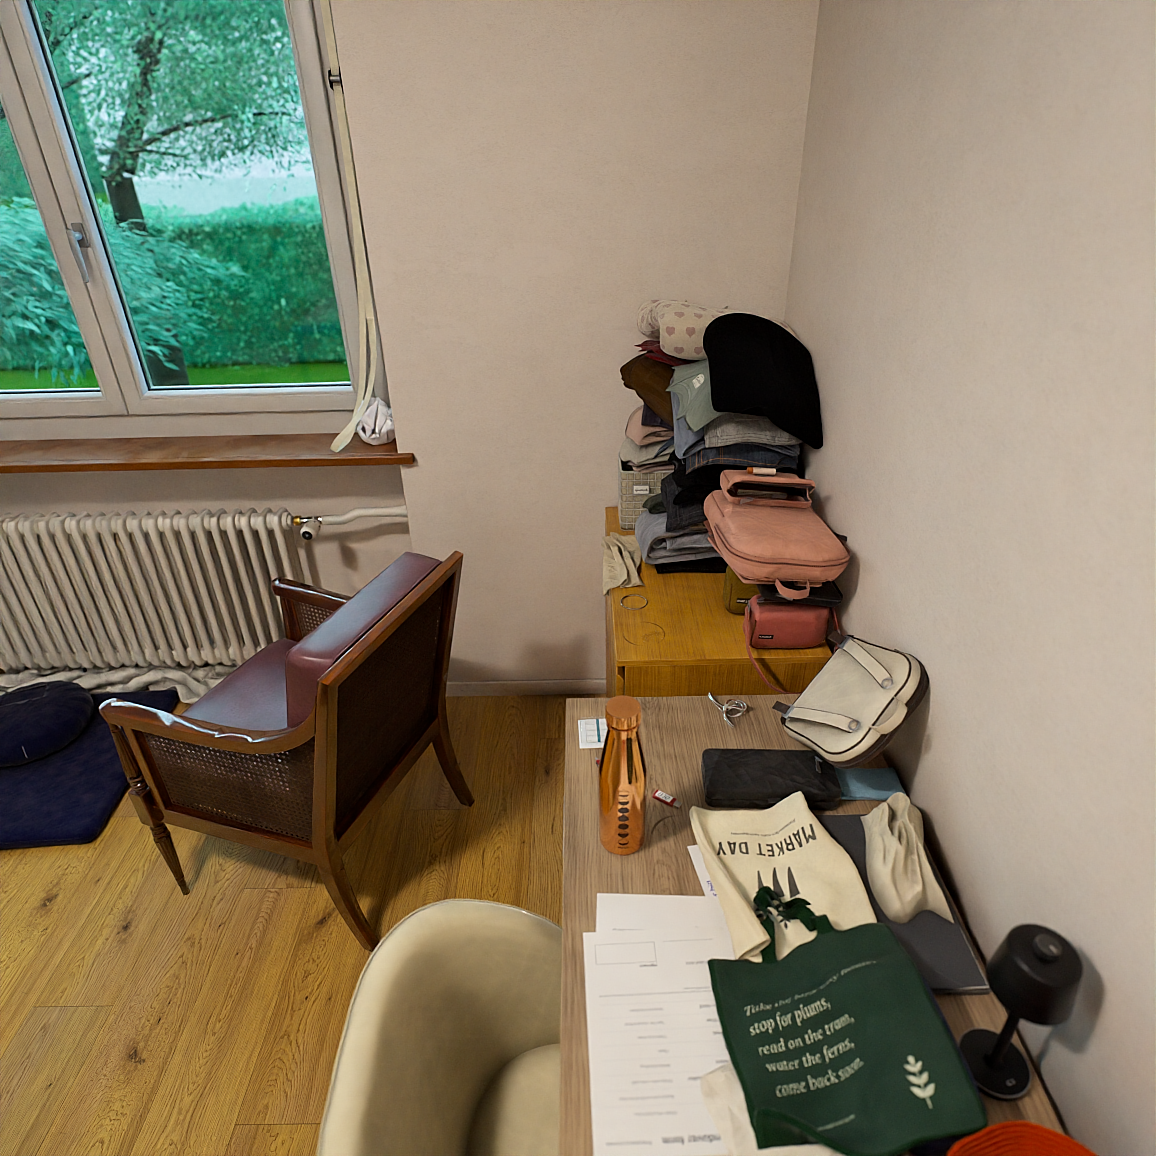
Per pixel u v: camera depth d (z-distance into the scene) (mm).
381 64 1875
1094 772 884
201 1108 1688
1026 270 998
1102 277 853
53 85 2064
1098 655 873
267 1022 1846
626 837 1266
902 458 1397
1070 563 920
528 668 2818
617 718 1154
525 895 2131
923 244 1294
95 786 2453
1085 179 878
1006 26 1032
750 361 1768
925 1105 873
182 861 2257
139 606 2756
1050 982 842
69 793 2428
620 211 2042
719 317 1864
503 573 2612
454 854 2255
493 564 2594
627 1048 1021
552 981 1264
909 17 1330
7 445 2525
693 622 1877
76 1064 1773
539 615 2699
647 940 1153
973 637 1154
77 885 2193
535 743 2647
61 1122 1670
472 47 1858
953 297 1194
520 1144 1191
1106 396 851
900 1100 882
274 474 2673
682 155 1975
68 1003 1898
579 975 1113
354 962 1973
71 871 2235
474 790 2468
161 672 2898
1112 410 842
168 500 2723
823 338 1836
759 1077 965
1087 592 890
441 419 2334
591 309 2170
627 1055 1014
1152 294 779
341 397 2472
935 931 1139
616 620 1893
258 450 2433
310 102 2059
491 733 2695
